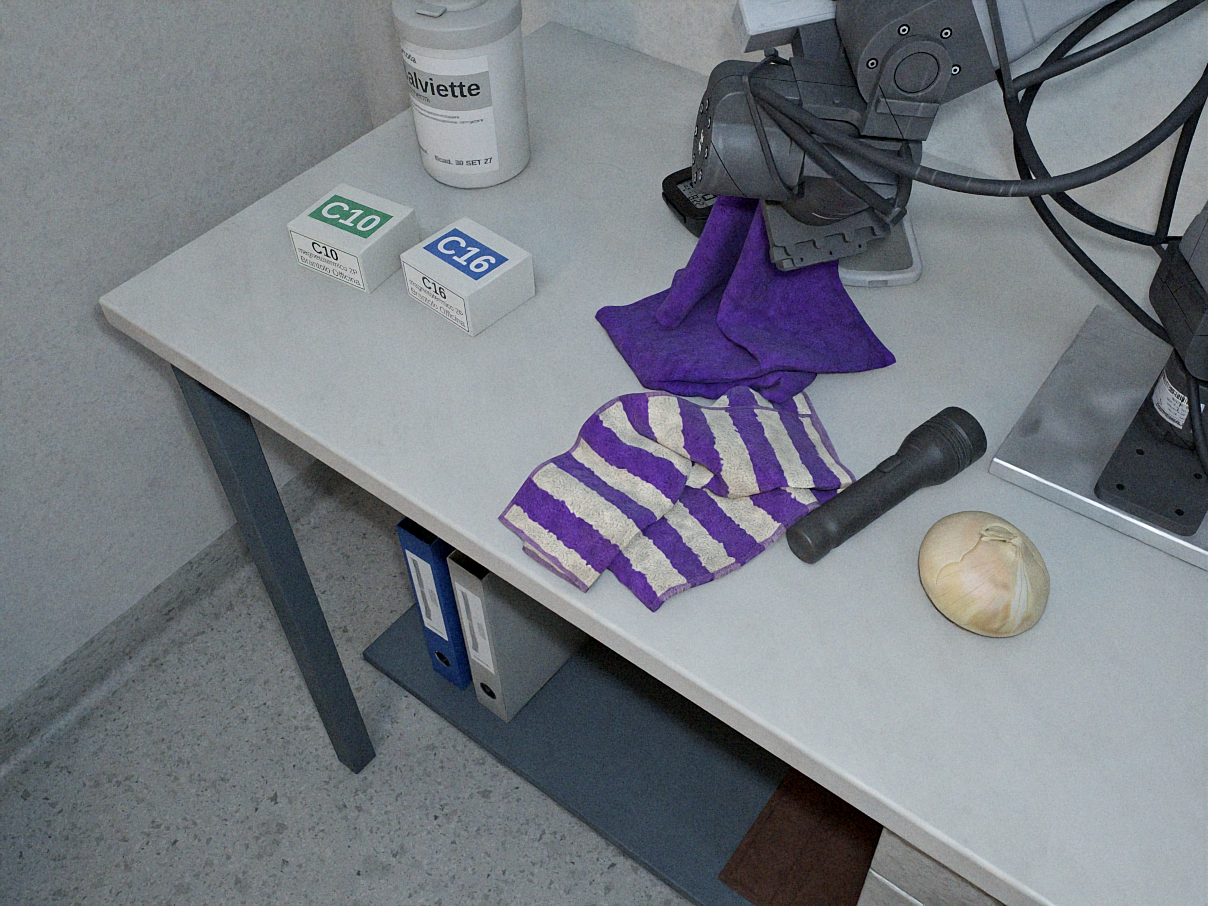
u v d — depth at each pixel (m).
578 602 0.766
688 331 0.924
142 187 1.423
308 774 1.644
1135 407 0.849
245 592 1.870
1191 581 0.761
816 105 0.598
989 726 0.693
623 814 1.398
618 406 0.815
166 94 1.391
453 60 0.995
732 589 0.768
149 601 1.755
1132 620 0.741
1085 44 0.958
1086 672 0.716
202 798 1.624
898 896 0.769
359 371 0.928
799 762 0.699
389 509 1.981
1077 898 0.621
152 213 1.451
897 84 0.575
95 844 1.582
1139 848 0.639
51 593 1.596
